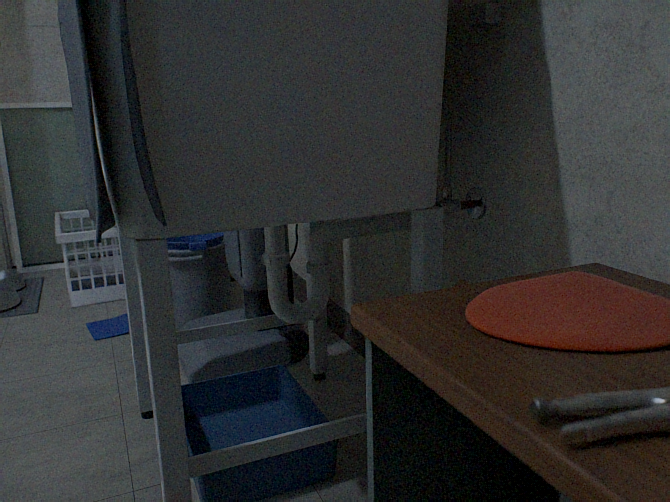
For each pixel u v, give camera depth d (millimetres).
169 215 749
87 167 797
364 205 855
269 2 733
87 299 2105
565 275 736
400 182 870
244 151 766
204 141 743
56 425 1322
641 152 739
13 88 2487
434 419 736
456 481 773
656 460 377
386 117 835
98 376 1554
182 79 715
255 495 1042
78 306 2099
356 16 781
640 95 731
